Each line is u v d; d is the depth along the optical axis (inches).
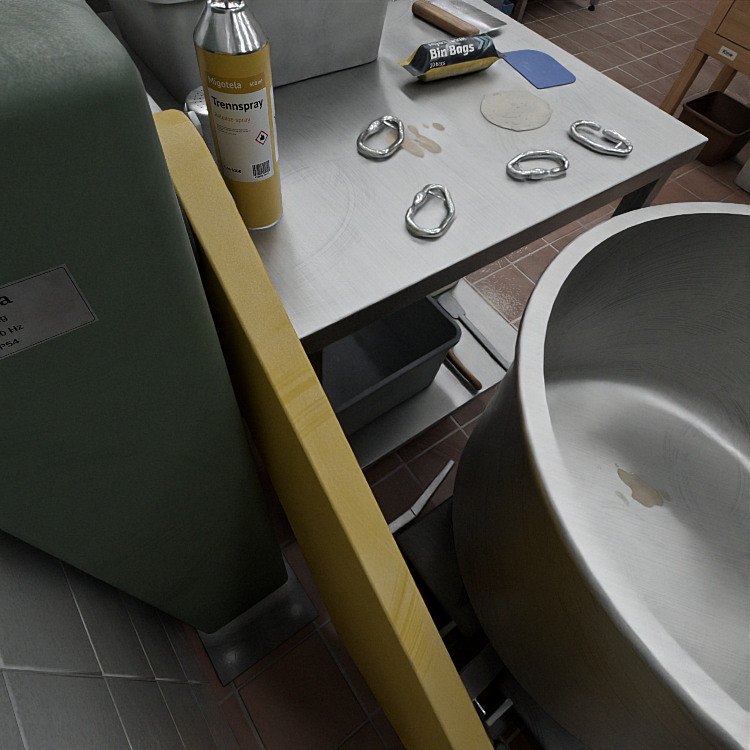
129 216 9.82
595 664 19.07
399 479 52.51
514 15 112.22
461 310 54.09
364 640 26.96
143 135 8.95
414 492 51.88
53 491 14.79
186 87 27.07
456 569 39.45
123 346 12.23
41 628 18.03
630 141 30.39
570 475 35.51
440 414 47.04
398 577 18.16
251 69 17.40
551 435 18.19
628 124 31.47
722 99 92.94
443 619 39.13
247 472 22.25
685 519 34.47
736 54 76.76
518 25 38.01
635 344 36.60
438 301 54.52
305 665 42.55
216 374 15.50
